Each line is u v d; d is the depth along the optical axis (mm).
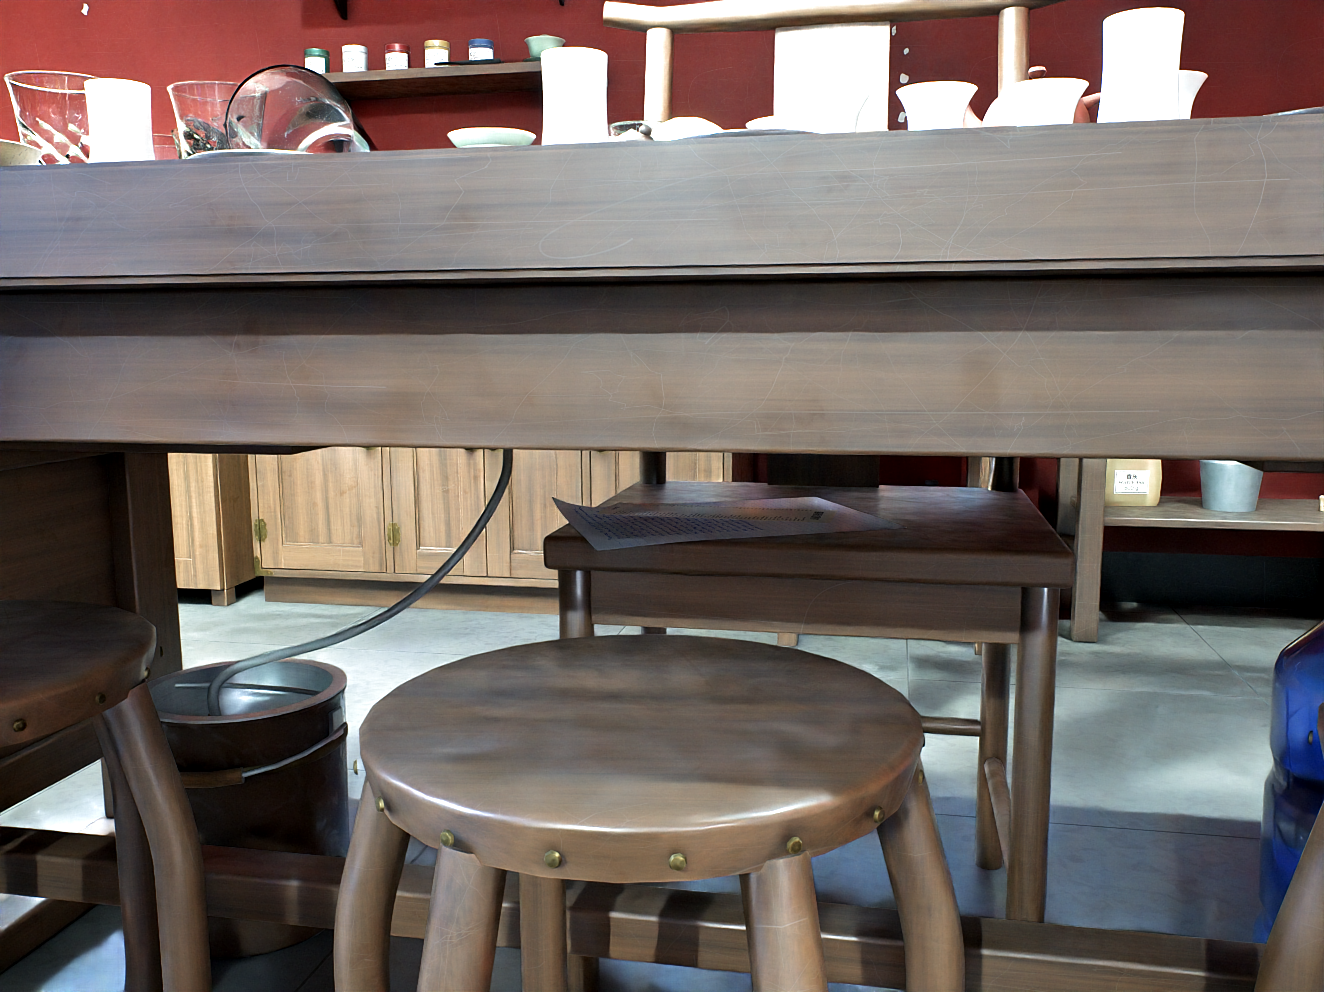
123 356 629
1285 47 2446
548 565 1033
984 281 533
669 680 652
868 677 655
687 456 2452
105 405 635
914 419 548
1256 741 1774
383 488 2604
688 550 1004
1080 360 529
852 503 1211
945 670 2153
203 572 2666
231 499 2698
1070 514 2597
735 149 488
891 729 570
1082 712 1913
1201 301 515
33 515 1223
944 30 2577
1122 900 1284
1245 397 517
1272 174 448
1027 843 991
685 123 981
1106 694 2006
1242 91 2475
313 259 534
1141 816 1505
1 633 762
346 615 2597
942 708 1937
